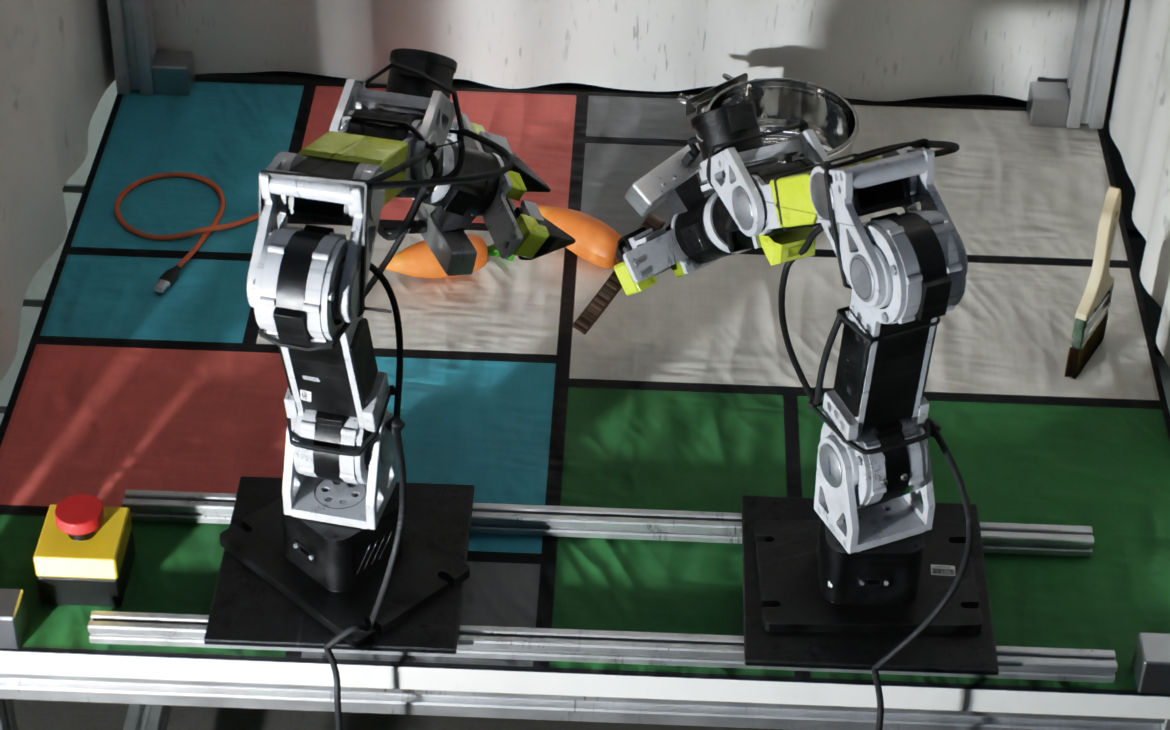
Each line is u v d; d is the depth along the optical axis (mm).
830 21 2671
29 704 3143
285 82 2730
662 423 2277
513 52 2702
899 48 2685
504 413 2284
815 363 2353
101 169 2588
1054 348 2379
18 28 2302
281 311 1816
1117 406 2310
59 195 2461
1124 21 2642
